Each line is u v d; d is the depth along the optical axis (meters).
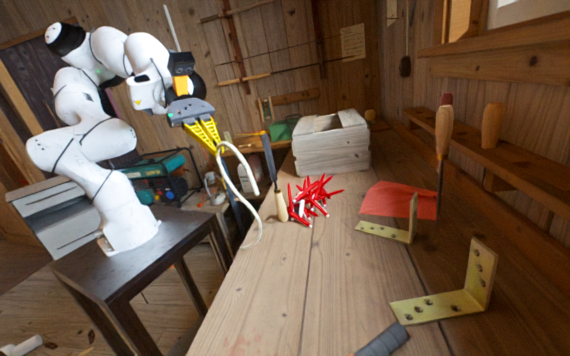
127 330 0.614
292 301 0.441
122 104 2.097
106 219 0.720
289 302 0.440
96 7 1.790
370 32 1.546
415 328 0.355
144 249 0.733
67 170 0.641
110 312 0.585
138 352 0.649
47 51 2.689
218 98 1.916
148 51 0.509
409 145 1.053
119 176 0.722
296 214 0.676
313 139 0.892
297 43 1.651
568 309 0.338
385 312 0.387
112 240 0.732
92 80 0.758
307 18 1.578
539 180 0.328
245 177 1.822
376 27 1.529
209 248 2.158
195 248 2.202
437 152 0.480
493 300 0.370
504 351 0.308
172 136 2.142
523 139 0.427
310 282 0.473
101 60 0.745
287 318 0.412
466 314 0.356
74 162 0.643
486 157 0.420
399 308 0.383
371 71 1.639
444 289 0.403
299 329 0.390
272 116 1.853
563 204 0.278
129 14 1.769
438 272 0.435
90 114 0.667
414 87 0.973
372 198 0.708
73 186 1.876
